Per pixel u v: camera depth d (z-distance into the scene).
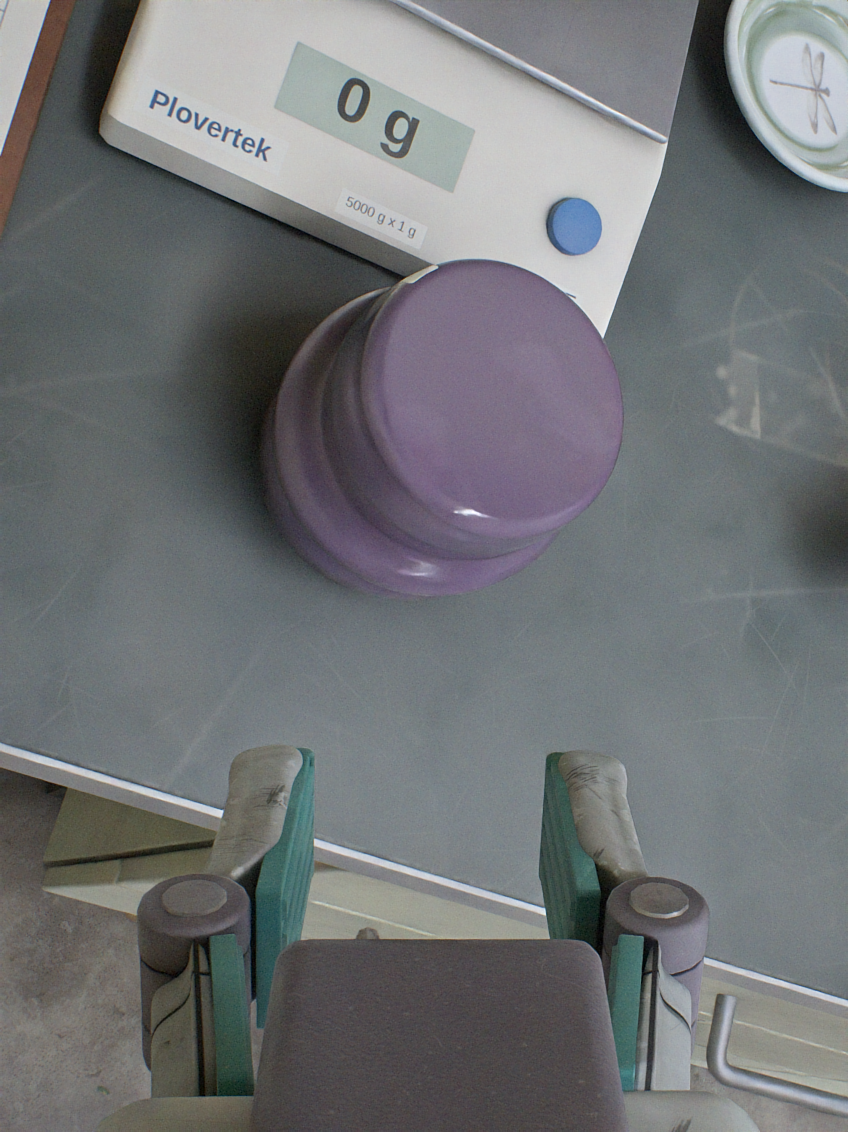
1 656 0.448
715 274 0.604
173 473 0.482
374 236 0.507
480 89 0.517
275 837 0.234
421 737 0.509
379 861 0.496
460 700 0.519
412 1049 0.138
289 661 0.491
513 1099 0.133
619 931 0.221
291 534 0.483
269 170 0.490
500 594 0.533
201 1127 0.157
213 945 0.208
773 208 0.624
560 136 0.531
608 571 0.556
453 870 0.507
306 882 0.258
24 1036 1.258
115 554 0.469
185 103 0.477
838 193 0.644
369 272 0.528
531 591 0.539
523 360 0.442
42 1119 1.254
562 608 0.544
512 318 0.443
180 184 0.499
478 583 0.476
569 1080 0.136
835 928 0.581
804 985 0.570
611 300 0.546
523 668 0.533
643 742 0.552
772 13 0.628
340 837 0.490
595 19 0.532
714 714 0.569
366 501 0.437
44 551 0.459
